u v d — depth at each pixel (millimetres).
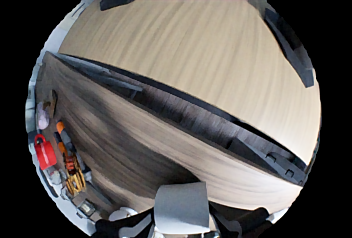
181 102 1014
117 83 646
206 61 130
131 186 142
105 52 150
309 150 100
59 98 156
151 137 129
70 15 194
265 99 122
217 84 132
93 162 150
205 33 126
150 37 137
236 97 129
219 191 123
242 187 118
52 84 162
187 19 126
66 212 136
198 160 123
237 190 119
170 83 140
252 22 108
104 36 148
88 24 153
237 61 124
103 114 136
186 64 135
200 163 123
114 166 142
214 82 132
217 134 993
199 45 129
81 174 127
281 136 121
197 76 134
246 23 111
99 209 176
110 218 109
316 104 85
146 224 62
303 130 108
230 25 117
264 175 111
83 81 138
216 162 120
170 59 137
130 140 133
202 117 1000
